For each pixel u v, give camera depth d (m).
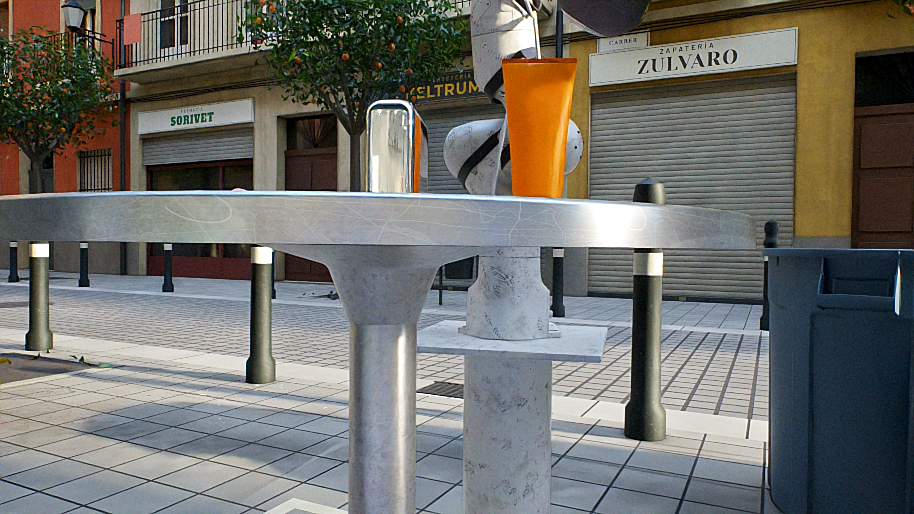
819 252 1.503
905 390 1.419
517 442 1.053
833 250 1.477
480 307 1.096
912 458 1.412
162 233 0.266
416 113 0.365
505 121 0.983
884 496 1.444
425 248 0.466
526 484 1.059
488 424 1.061
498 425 1.055
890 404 1.432
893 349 1.425
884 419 1.438
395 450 0.537
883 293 1.428
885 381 1.434
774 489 1.707
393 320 0.531
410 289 0.527
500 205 0.271
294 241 0.259
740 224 0.369
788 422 1.623
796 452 1.582
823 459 1.528
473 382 1.082
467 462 1.100
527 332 1.066
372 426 0.533
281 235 0.259
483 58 1.050
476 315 1.102
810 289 1.539
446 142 1.130
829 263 1.498
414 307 0.539
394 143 0.354
